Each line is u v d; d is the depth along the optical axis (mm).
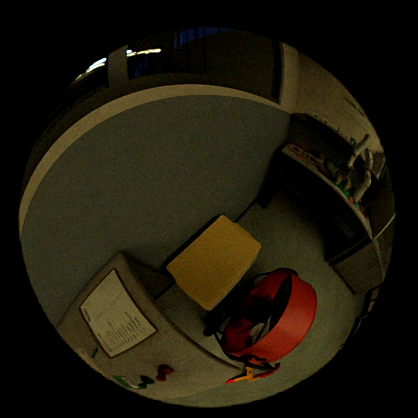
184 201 436
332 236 1089
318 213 1366
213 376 93
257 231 1323
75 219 146
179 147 275
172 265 538
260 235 1293
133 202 269
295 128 942
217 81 192
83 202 152
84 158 113
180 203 425
